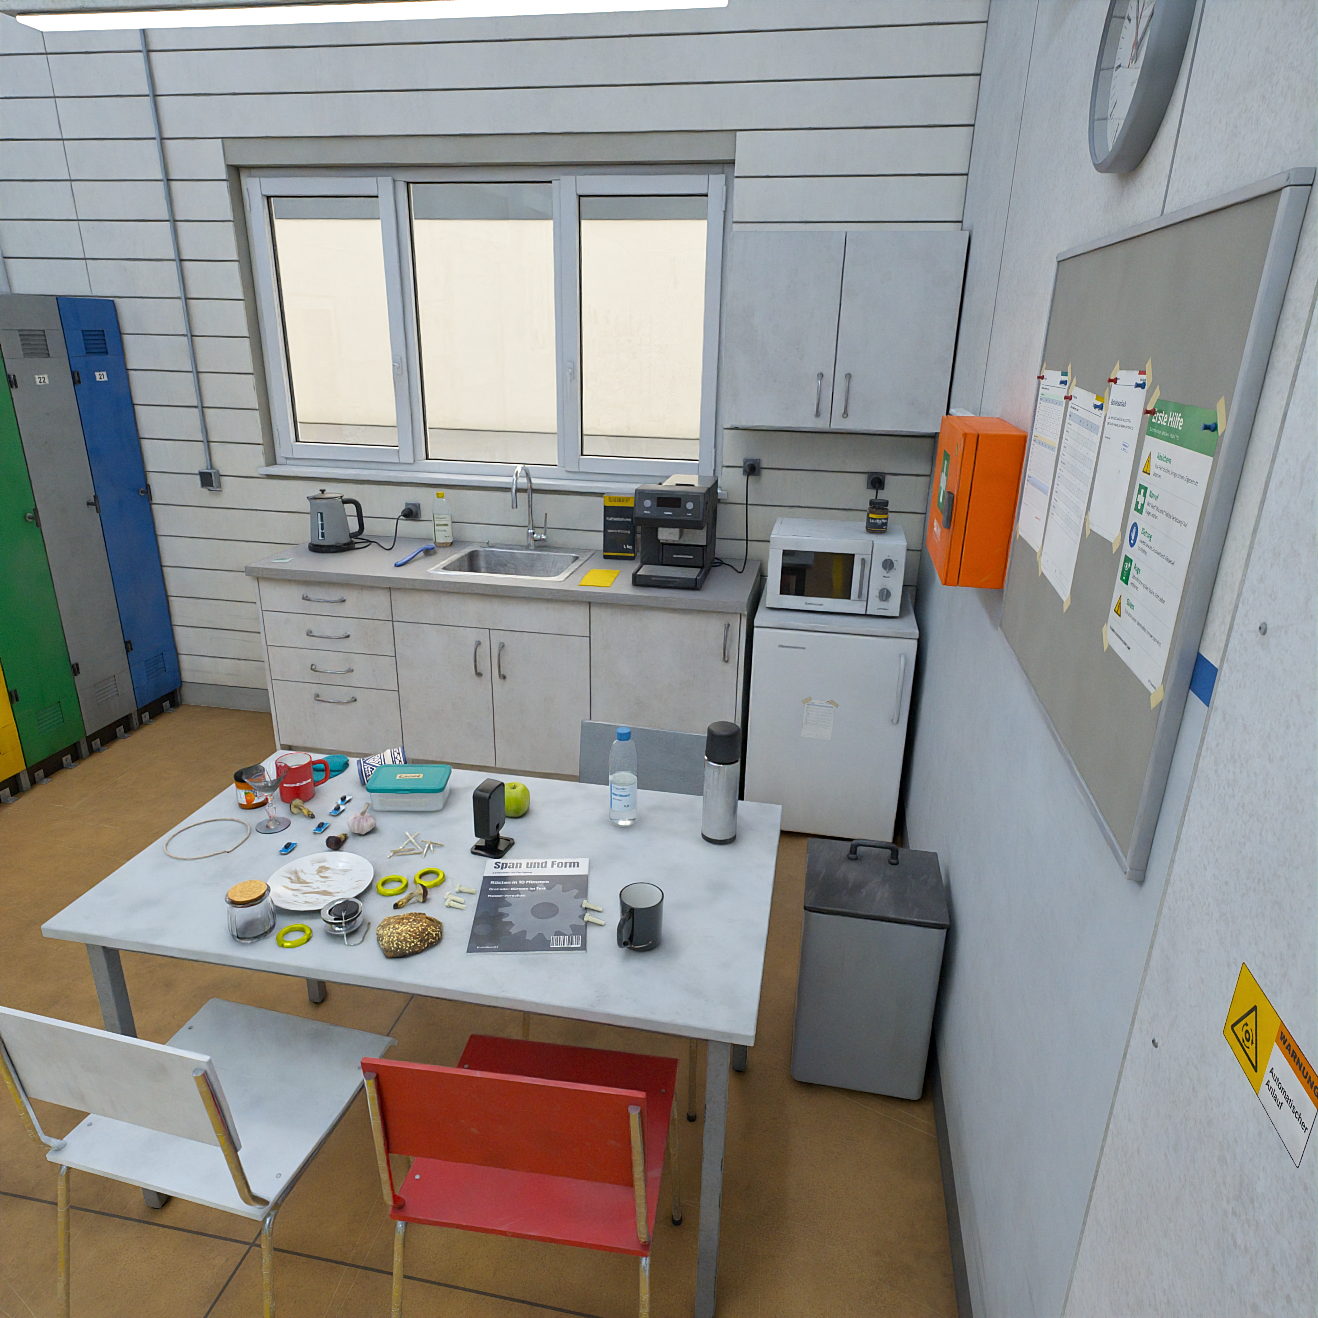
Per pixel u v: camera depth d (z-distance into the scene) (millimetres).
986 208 2600
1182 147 1077
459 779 2204
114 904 1713
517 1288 1786
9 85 3604
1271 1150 706
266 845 1912
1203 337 927
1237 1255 745
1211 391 896
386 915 1694
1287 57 832
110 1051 1334
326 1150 2073
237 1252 1846
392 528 3925
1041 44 2001
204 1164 1522
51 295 3880
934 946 2057
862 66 3035
